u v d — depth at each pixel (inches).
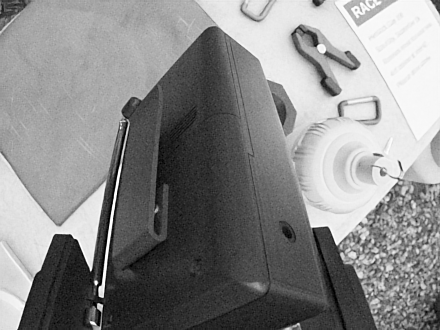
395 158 20.95
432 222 56.74
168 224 3.38
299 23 19.20
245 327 2.96
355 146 14.28
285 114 12.30
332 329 2.82
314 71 19.54
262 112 4.47
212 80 4.28
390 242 55.07
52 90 16.87
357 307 2.85
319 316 3.23
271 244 2.79
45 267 3.22
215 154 3.34
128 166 4.41
